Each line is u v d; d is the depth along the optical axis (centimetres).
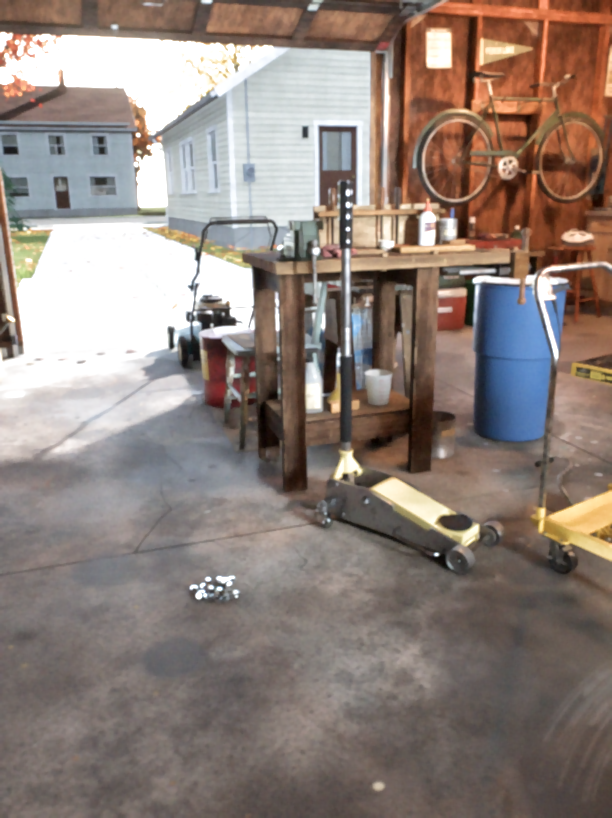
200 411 362.4
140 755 139.6
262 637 176.2
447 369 439.8
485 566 207.9
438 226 285.8
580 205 625.2
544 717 147.8
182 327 493.0
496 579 200.8
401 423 273.6
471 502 250.9
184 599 193.4
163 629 180.1
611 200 608.7
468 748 140.0
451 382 409.7
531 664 164.5
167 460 295.6
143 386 412.1
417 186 571.3
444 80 553.7
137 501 256.3
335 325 314.4
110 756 139.5
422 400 269.3
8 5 416.0
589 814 124.7
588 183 609.1
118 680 161.4
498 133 537.8
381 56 524.2
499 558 212.3
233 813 126.1
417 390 267.3
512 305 289.8
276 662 166.7
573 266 203.0
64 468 288.8
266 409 286.4
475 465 284.8
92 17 434.8
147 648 172.7
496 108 562.6
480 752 138.9
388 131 550.8
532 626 178.8
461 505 248.5
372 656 168.3
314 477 275.4
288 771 135.1
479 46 546.0
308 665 165.5
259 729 145.9
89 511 248.8
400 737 143.1
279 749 140.5
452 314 561.3
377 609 187.3
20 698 156.1
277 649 171.5
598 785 130.7
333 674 162.2
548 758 137.1
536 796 128.6
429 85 551.0
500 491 259.7
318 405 269.0
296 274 239.3
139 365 463.8
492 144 537.9
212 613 186.7
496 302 293.5
